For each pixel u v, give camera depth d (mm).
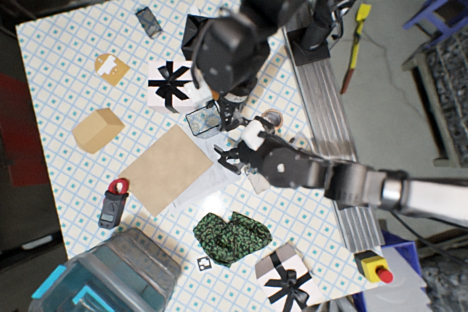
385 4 1360
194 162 539
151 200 535
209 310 525
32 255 830
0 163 754
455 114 1131
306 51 506
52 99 553
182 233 535
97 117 505
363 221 496
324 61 520
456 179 188
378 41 1348
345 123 508
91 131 504
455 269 970
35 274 792
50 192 922
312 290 457
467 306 988
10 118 826
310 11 523
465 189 154
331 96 511
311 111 509
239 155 320
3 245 698
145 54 559
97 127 504
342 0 352
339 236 534
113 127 523
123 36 562
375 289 950
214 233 493
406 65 1300
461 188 156
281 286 456
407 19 1355
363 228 496
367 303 994
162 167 539
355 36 1350
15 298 710
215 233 491
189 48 465
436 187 165
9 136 803
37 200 854
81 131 504
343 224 496
